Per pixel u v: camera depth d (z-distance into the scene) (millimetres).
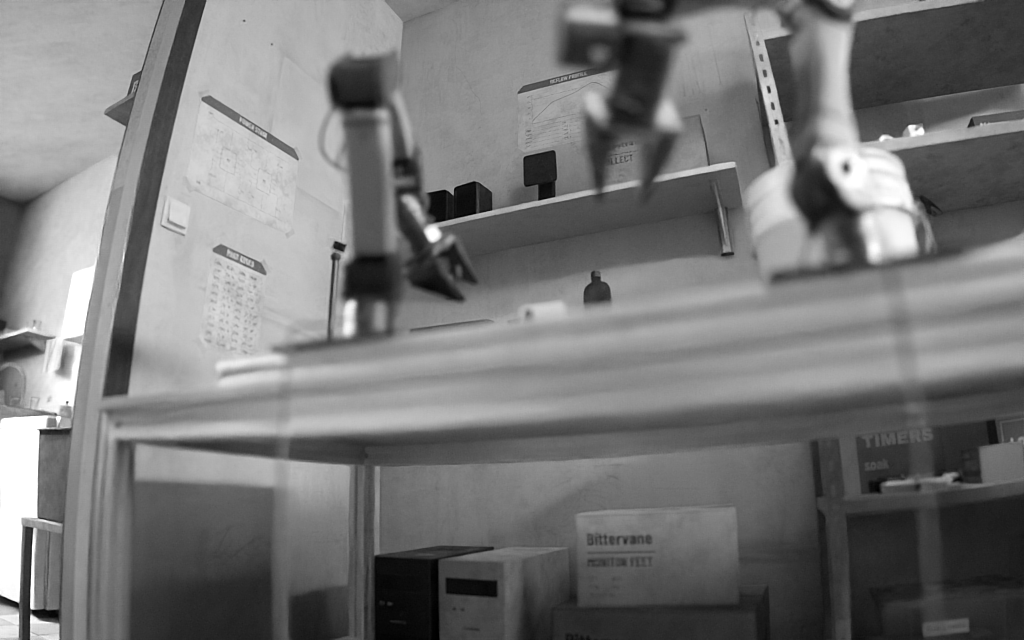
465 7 2583
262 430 760
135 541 1242
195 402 815
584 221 1962
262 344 1722
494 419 633
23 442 2256
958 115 1643
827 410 1077
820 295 541
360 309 807
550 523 1862
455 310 2196
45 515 1398
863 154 930
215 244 1598
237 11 1742
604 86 2182
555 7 2376
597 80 2201
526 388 628
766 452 1661
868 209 585
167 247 1448
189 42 1544
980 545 1360
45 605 2050
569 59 621
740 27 2021
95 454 1190
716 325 568
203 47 1607
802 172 608
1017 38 1359
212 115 1625
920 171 1361
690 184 1727
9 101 2932
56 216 3777
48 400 3232
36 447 2196
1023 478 1078
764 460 1658
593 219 1948
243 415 795
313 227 1999
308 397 742
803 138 610
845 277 529
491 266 2182
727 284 1828
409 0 2591
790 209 971
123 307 1299
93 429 1212
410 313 2273
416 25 2679
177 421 851
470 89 2438
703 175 1676
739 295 566
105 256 1356
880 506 1118
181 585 1331
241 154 1721
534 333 650
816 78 624
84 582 1116
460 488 2014
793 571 1547
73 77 2835
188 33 1542
